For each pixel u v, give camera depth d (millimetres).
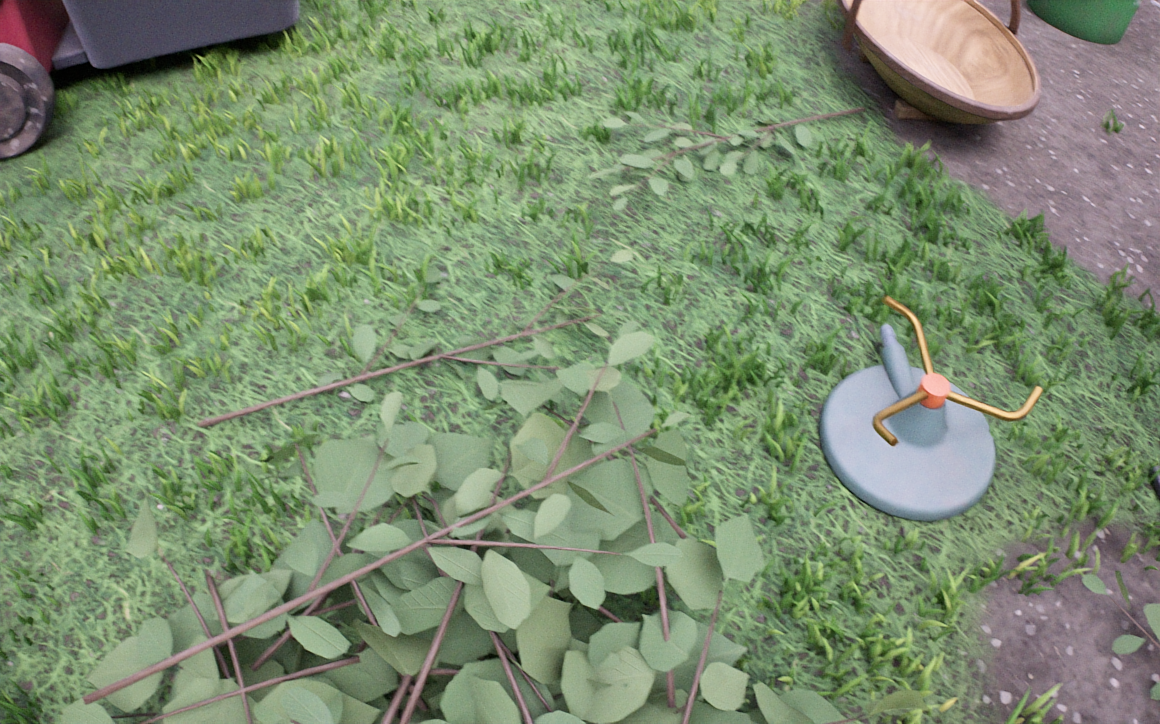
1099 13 1377
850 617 701
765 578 727
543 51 1284
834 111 1201
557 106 1194
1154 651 659
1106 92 1306
